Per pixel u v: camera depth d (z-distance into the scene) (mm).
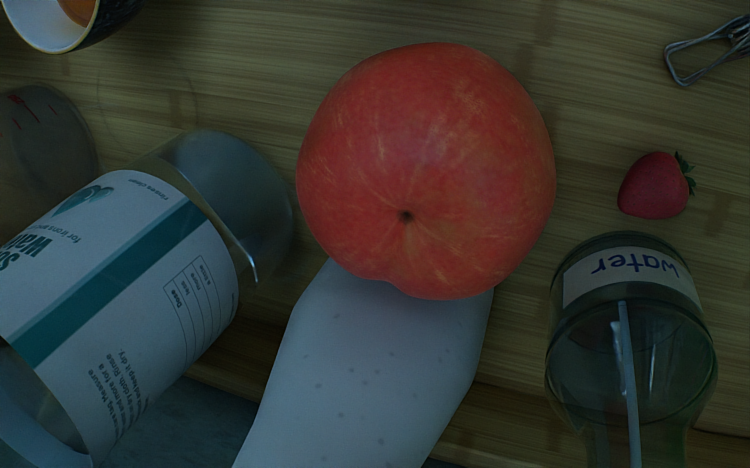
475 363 183
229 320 206
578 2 170
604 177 195
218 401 259
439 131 136
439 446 227
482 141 136
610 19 169
